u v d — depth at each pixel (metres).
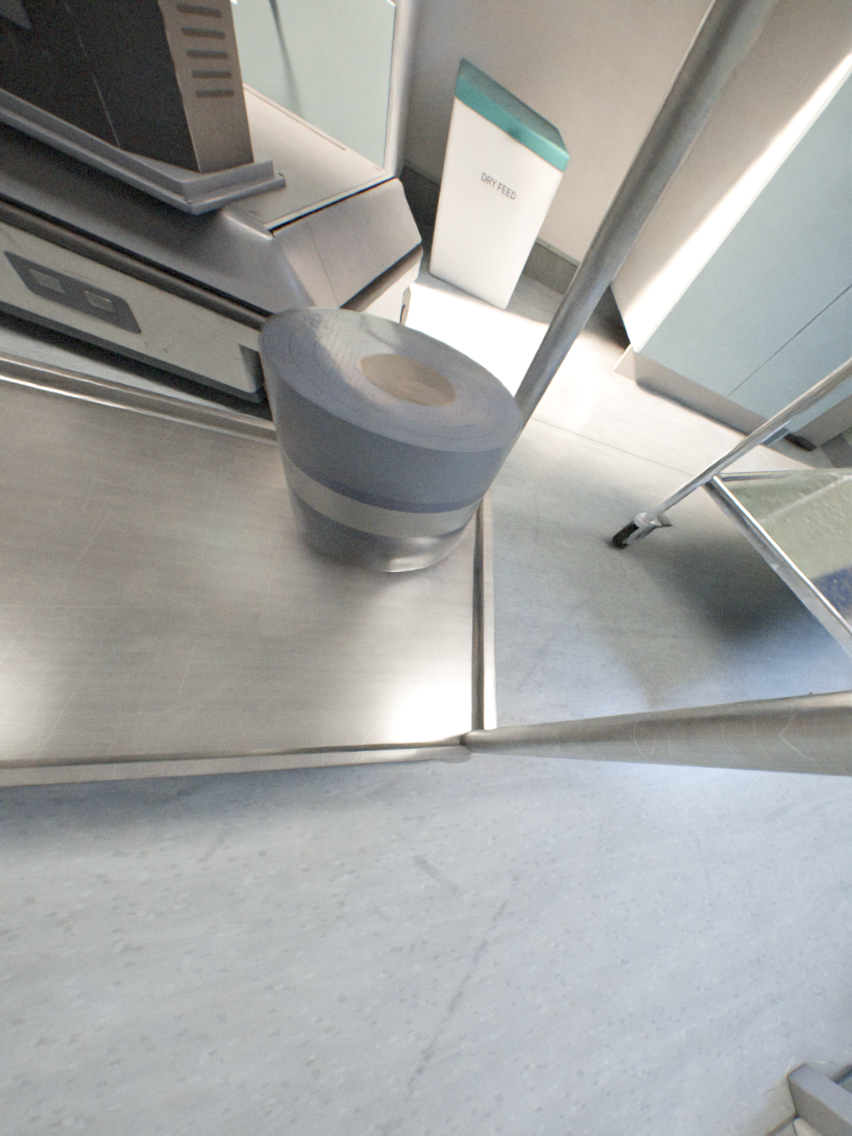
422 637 0.358
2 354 0.300
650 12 0.835
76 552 0.274
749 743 0.095
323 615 0.328
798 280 0.956
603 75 0.913
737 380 1.224
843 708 0.080
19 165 0.330
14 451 0.288
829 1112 0.399
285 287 0.404
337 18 0.585
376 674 0.323
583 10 0.830
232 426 0.369
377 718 0.307
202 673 0.272
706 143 0.982
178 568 0.298
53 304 0.421
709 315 1.028
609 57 0.889
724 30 0.164
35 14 0.252
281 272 0.395
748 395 1.281
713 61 0.171
